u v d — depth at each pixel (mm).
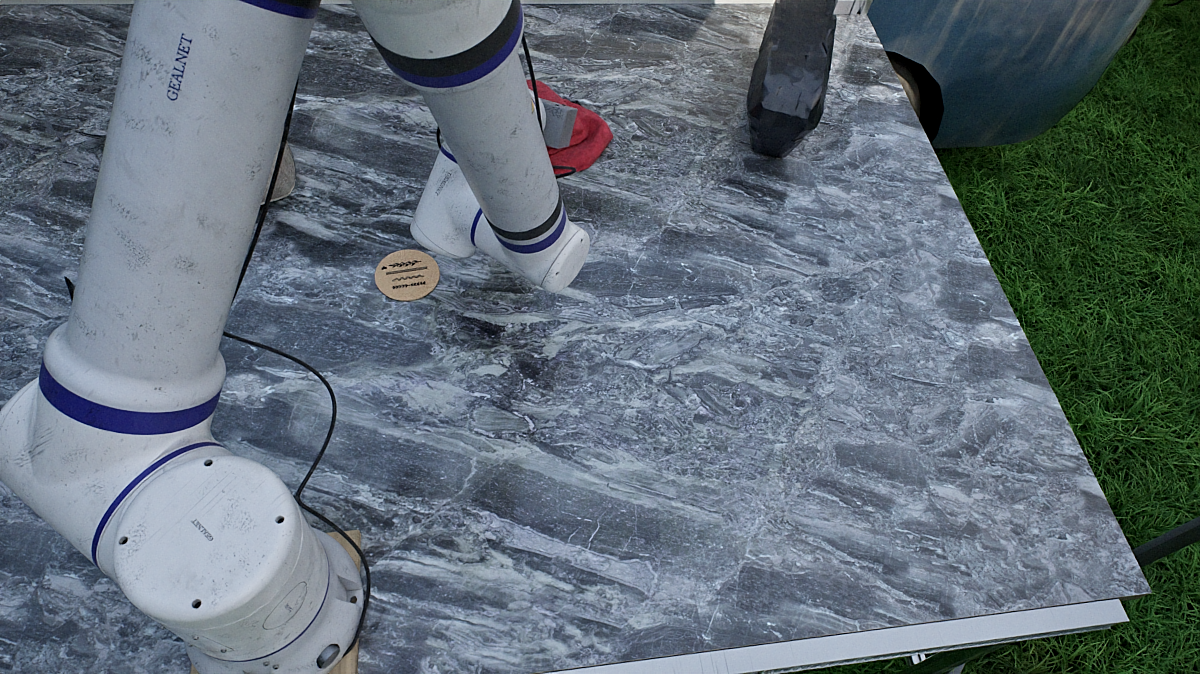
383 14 594
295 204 1331
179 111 641
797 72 1377
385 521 1057
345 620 928
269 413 1124
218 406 1123
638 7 1708
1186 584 2033
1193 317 2517
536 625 1004
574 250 1091
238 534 733
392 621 990
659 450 1151
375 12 596
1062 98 2318
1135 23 2184
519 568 1041
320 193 1348
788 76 1372
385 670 960
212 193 683
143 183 664
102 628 955
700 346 1254
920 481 1163
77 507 761
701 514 1104
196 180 670
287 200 1334
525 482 1105
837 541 1102
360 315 1226
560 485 1108
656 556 1066
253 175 705
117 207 676
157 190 666
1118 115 3025
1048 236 2613
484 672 969
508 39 664
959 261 1402
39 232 1252
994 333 1323
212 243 709
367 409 1142
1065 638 1918
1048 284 2558
